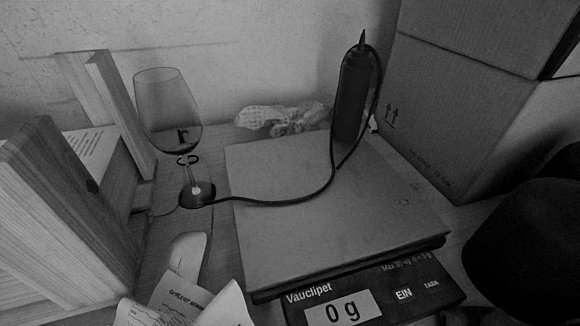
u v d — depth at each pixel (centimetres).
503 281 29.3
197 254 34.6
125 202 38.8
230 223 41.3
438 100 42.9
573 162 32.5
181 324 27.6
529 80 30.0
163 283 31.6
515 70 30.8
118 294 29.5
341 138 50.9
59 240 22.1
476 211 43.0
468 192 41.3
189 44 56.8
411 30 45.2
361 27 65.7
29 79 52.4
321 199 39.6
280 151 49.3
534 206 26.0
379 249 32.8
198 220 41.8
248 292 29.0
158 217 42.3
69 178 22.9
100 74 33.2
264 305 31.6
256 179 43.2
